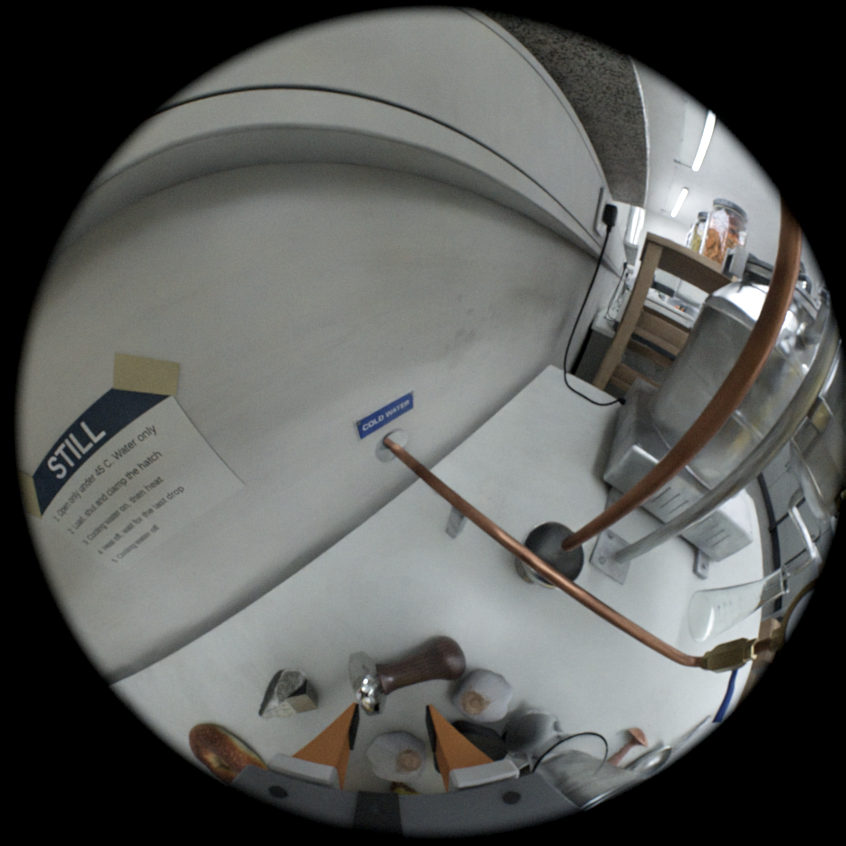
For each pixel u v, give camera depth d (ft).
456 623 0.558
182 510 0.303
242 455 0.393
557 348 2.078
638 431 0.801
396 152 0.203
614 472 0.846
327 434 0.557
